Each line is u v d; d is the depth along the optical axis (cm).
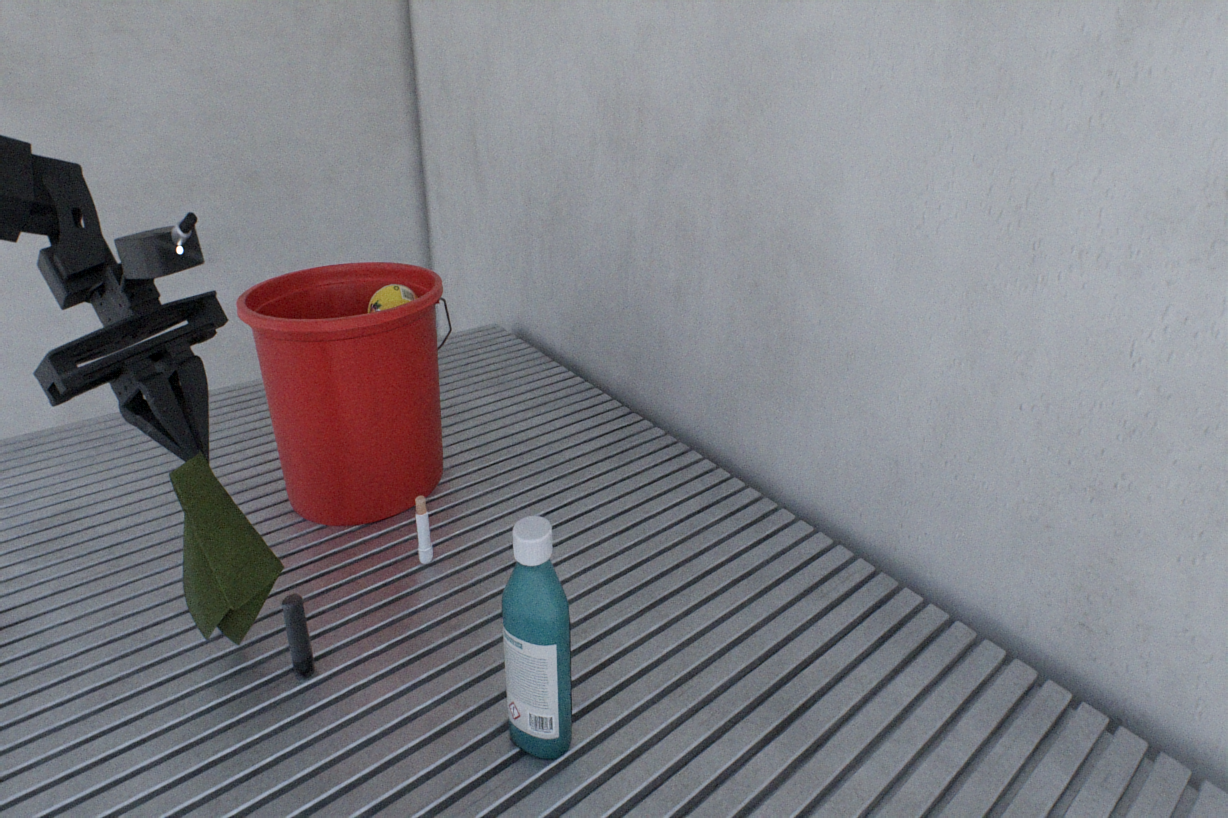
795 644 66.8
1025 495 65.5
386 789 53.2
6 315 140.5
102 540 81.8
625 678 63.2
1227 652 54.3
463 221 169.2
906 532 77.5
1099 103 54.8
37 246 140.7
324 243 175.5
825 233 79.3
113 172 145.2
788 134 81.2
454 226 174.8
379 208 181.9
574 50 115.3
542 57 124.2
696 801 53.4
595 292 123.8
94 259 54.0
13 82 132.2
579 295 128.8
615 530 83.6
